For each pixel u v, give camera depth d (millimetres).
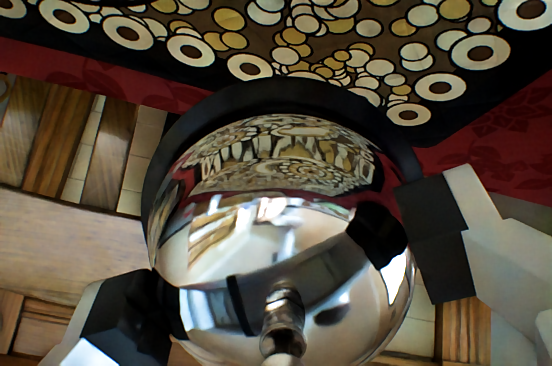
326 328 85
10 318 705
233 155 89
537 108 166
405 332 919
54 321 730
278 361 68
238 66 163
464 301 937
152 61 168
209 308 85
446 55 140
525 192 245
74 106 849
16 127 350
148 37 154
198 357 94
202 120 112
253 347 86
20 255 343
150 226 105
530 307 61
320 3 127
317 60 153
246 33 145
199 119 112
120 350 88
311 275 81
